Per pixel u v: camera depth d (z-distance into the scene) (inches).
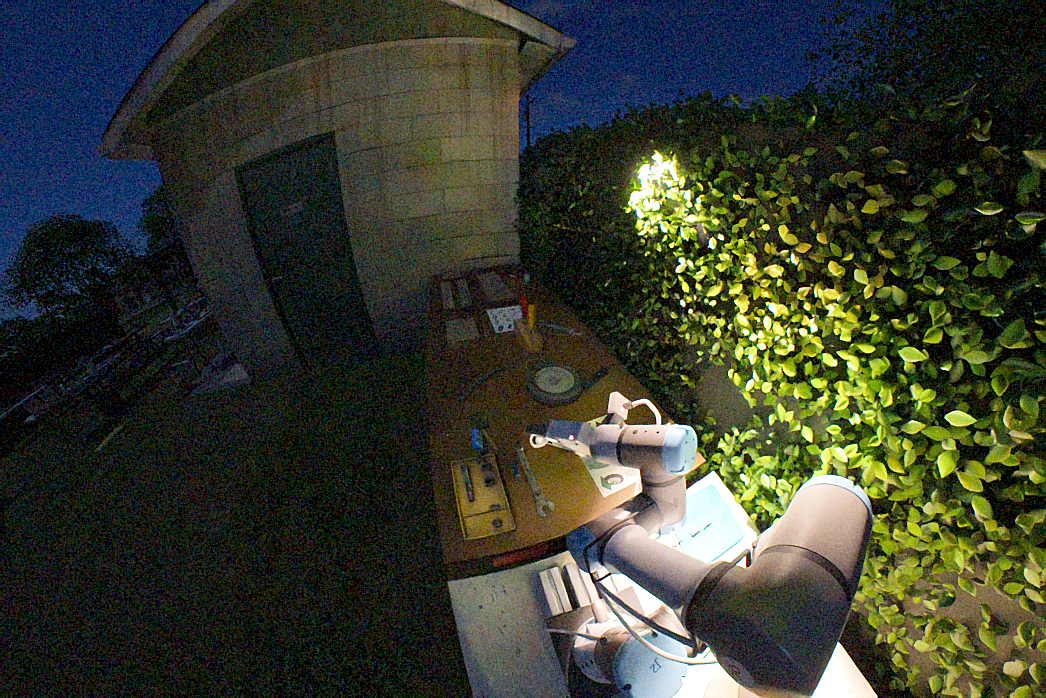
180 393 59.18
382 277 73.01
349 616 23.06
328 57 29.80
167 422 44.97
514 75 48.43
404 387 76.21
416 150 55.29
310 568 28.30
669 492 9.95
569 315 52.11
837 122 5.47
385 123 47.64
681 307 28.07
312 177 48.55
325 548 32.27
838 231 8.56
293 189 47.83
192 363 82.62
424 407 69.47
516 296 60.38
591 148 36.41
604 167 35.10
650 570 5.80
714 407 24.62
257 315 61.22
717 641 2.34
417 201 64.00
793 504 4.37
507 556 30.38
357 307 75.69
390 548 35.85
